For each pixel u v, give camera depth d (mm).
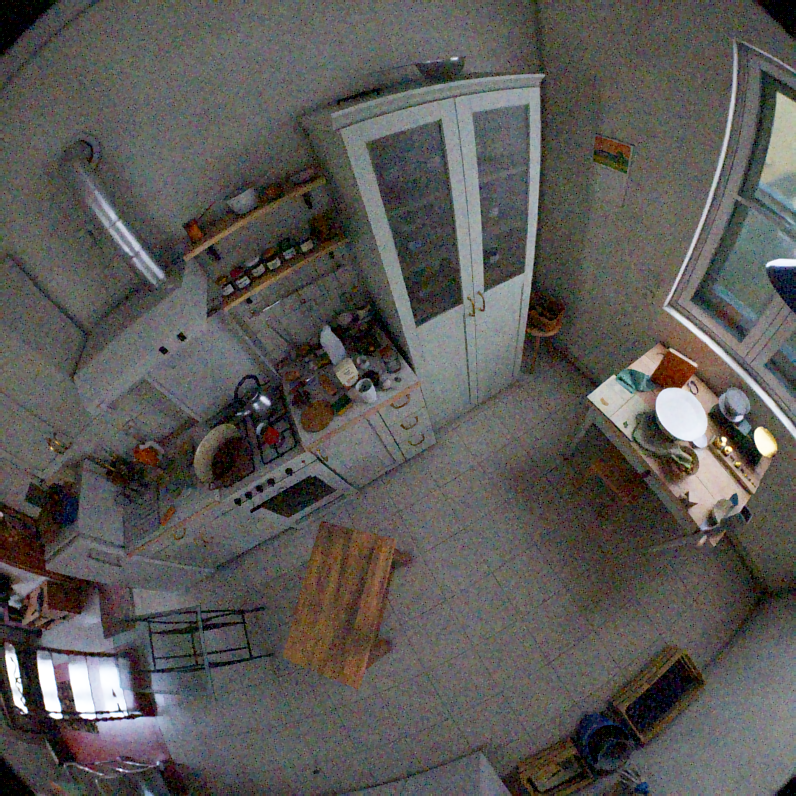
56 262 722
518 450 2091
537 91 758
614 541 1627
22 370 659
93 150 549
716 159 636
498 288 1472
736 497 943
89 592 2107
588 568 1592
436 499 2043
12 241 523
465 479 2071
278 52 649
